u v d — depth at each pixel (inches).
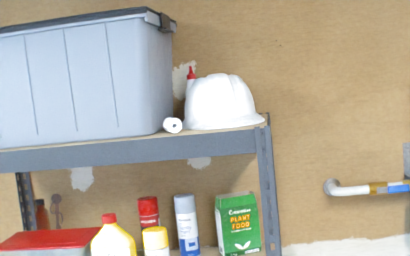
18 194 71.42
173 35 68.89
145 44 53.13
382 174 67.49
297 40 67.21
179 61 69.11
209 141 50.94
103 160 52.27
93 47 53.18
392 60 66.09
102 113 54.16
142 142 51.67
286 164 68.76
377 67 66.38
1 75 54.87
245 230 65.49
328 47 66.86
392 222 67.88
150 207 66.43
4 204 73.68
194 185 70.34
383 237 68.18
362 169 67.73
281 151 68.68
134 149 51.82
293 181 68.85
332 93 67.31
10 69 54.63
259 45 67.80
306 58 67.29
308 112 67.86
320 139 67.99
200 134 50.98
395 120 66.71
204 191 70.26
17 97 55.03
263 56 67.87
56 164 52.86
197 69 68.94
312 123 67.93
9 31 53.53
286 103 68.07
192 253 66.31
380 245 68.32
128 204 71.58
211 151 51.00
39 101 54.79
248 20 67.67
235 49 68.18
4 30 53.59
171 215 71.05
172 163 70.40
